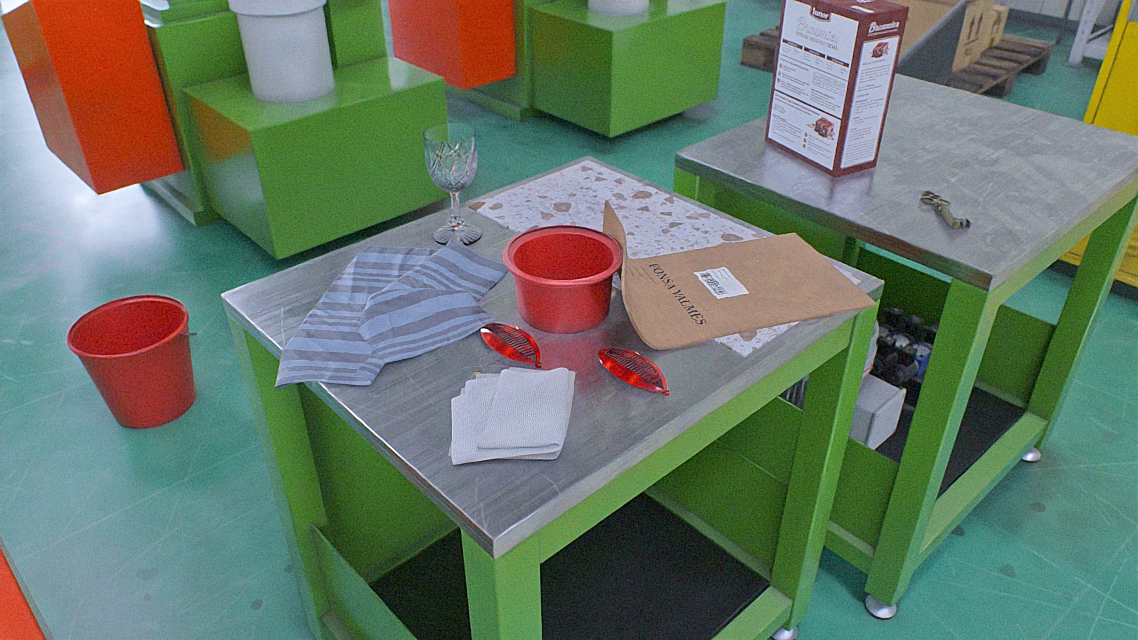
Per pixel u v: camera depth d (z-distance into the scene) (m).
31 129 3.902
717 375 1.073
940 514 1.768
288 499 1.402
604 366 1.076
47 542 1.900
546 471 0.934
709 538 1.722
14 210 3.234
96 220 3.165
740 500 1.642
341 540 1.566
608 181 1.533
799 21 1.521
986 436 1.964
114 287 2.779
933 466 1.481
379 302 1.169
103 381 2.102
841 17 1.434
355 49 3.026
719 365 1.090
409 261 1.304
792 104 1.593
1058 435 2.177
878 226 1.395
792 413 1.721
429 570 1.655
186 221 3.156
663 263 1.286
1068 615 1.733
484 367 1.088
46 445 2.160
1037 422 2.003
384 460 1.556
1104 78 2.497
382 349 1.106
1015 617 1.729
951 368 1.382
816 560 1.572
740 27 5.215
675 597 1.601
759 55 4.513
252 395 1.313
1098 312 1.866
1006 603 1.757
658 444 1.000
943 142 1.681
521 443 0.932
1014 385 2.068
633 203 1.461
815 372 1.343
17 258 2.936
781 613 1.577
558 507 0.910
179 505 1.990
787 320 1.160
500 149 3.693
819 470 1.417
